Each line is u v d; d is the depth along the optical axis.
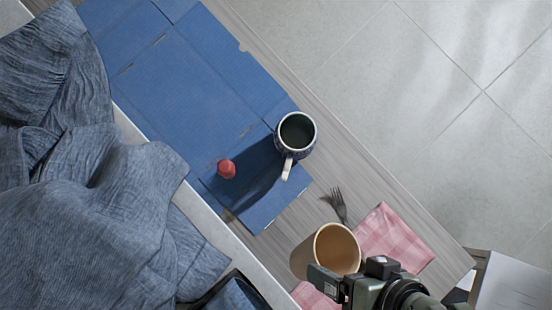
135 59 1.178
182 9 1.193
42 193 0.501
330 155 1.156
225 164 0.944
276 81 1.176
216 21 1.190
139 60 1.178
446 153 1.943
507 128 1.955
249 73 1.175
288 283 1.122
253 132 1.159
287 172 1.032
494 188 1.928
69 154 0.601
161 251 0.559
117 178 0.556
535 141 1.950
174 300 0.563
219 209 1.138
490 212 1.917
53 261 0.486
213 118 1.162
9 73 0.602
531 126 1.957
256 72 1.175
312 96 1.172
